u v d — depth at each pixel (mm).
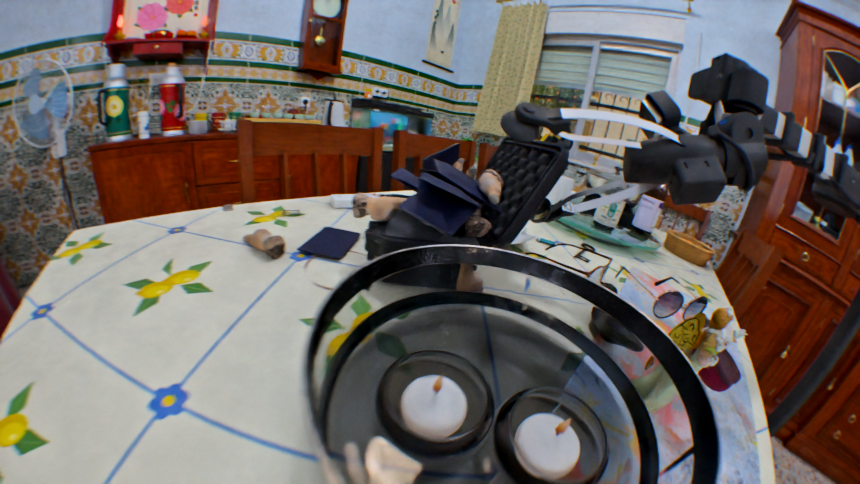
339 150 721
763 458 103
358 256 401
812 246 507
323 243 406
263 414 164
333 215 543
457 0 2026
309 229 463
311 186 1592
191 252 332
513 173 363
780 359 640
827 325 418
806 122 436
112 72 703
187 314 230
